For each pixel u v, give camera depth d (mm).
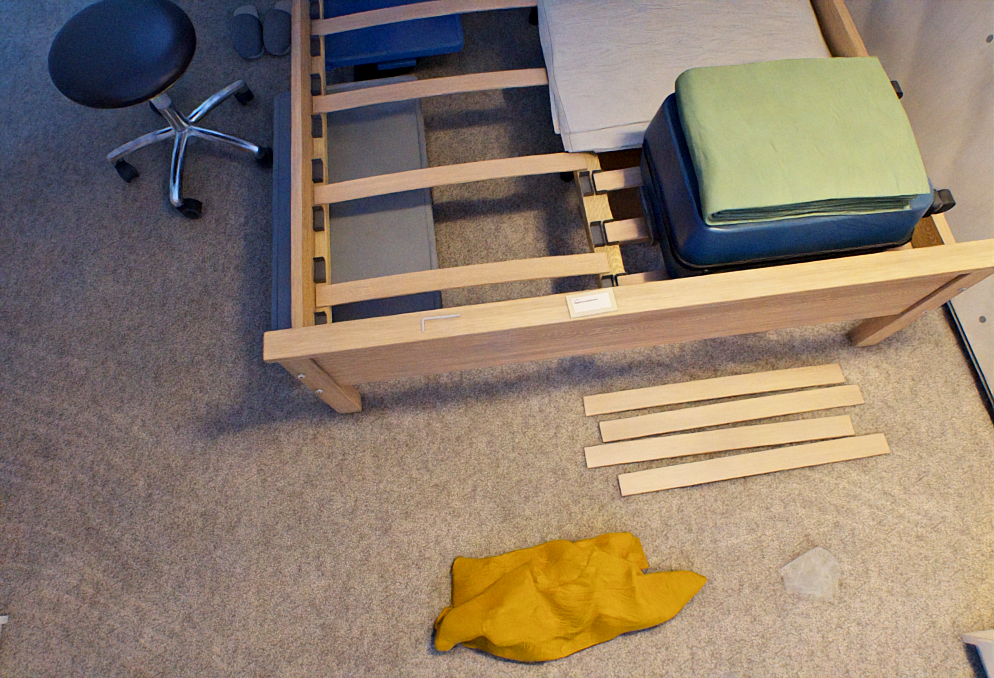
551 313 1083
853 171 1026
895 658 1265
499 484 1433
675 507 1396
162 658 1329
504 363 1317
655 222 1280
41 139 1877
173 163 1672
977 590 1304
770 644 1285
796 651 1278
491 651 1279
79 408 1550
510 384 1521
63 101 1930
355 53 1732
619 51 1507
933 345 1507
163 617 1359
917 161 1036
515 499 1419
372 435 1490
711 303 1080
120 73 1386
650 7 1552
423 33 1748
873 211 1064
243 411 1527
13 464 1504
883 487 1390
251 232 1718
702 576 1314
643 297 1086
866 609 1301
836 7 1449
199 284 1665
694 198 1093
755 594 1322
